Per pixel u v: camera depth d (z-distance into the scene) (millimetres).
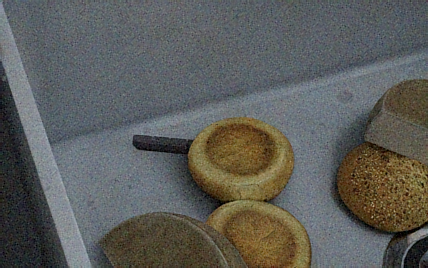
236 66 826
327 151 831
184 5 757
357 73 876
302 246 747
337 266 774
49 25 725
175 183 808
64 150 818
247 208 753
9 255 1187
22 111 454
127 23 750
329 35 837
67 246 418
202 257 706
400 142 780
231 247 717
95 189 801
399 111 772
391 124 770
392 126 771
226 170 771
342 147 834
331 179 817
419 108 785
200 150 786
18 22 710
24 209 1127
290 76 858
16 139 602
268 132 791
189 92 829
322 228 792
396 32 864
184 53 794
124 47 767
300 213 798
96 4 726
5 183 1079
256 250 740
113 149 823
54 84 770
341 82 871
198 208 796
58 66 758
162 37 773
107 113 814
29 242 1181
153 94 816
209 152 784
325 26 827
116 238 744
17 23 710
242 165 775
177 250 717
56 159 815
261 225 750
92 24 739
